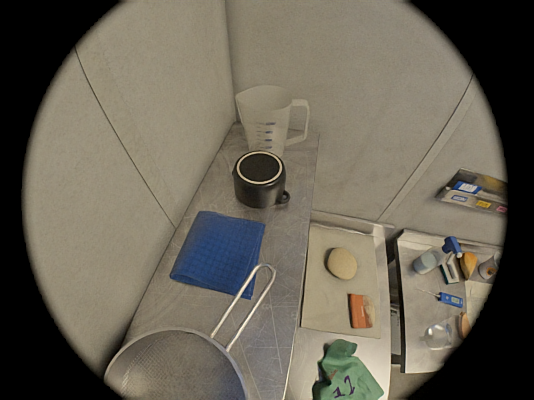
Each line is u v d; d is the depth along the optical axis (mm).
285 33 459
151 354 296
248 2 421
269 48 494
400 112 538
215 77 477
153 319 328
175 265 359
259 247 405
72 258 209
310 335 750
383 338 734
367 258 915
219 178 518
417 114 528
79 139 197
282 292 359
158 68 290
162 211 376
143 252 339
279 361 297
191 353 301
